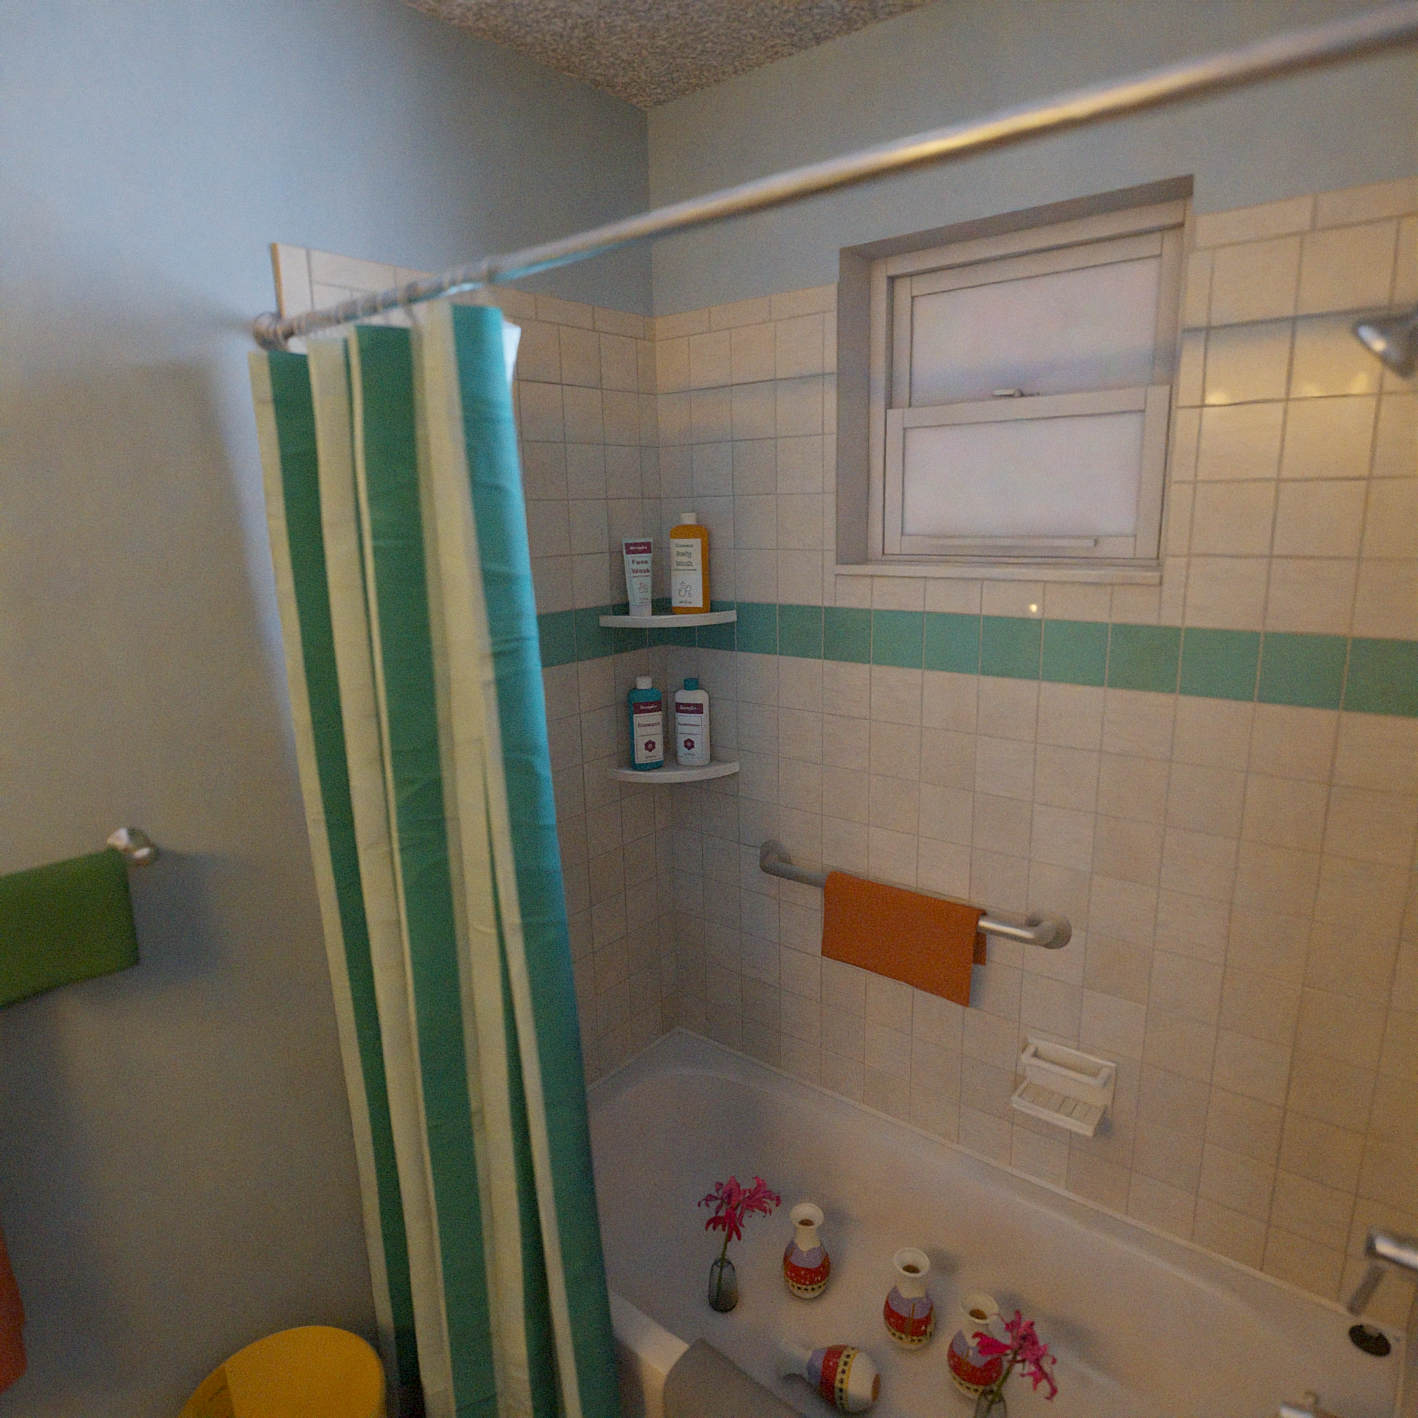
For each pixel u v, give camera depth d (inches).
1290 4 48.24
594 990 83.01
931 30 60.06
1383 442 49.20
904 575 67.86
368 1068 61.40
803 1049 83.49
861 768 73.99
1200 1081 61.79
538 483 70.96
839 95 64.84
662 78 69.57
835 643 73.32
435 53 60.09
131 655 50.54
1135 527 62.77
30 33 43.51
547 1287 57.42
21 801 47.30
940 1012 73.63
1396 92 46.28
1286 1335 57.05
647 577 77.94
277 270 53.91
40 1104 49.59
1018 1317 60.14
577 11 59.68
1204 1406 60.46
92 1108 51.69
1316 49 21.82
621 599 79.61
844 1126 78.73
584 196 71.35
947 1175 72.93
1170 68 23.86
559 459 72.30
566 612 74.83
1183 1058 62.17
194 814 54.22
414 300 45.14
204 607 53.25
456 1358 57.65
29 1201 49.69
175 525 51.48
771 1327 70.41
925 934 69.63
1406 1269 41.70
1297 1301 59.43
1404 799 51.63
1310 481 51.61
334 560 49.03
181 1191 56.21
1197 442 54.80
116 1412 54.58
